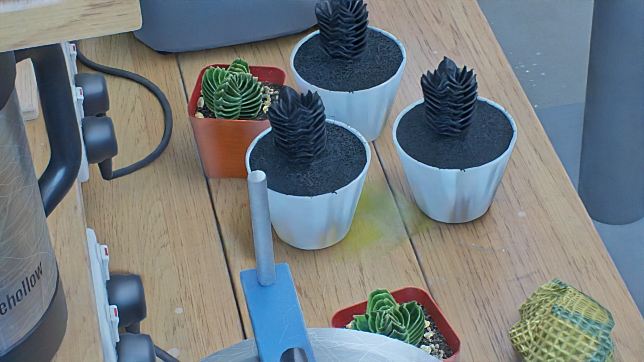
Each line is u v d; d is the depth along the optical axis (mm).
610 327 1046
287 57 1425
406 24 1456
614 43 2263
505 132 1217
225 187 1289
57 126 974
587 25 2936
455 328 1154
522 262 1204
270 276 835
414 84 1384
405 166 1216
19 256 888
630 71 2285
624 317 1154
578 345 1030
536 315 1108
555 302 1047
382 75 1283
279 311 824
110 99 1390
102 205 1280
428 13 1468
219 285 1201
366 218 1251
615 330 1144
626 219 2484
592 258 1203
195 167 1311
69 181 998
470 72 1189
